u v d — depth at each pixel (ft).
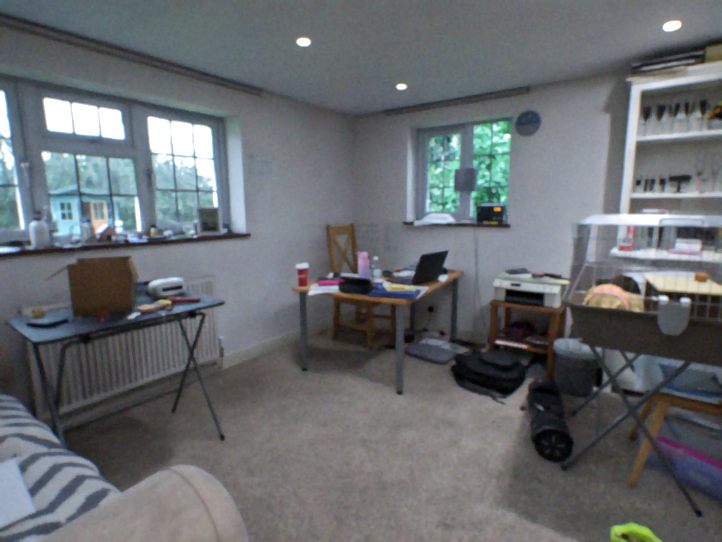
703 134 7.545
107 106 7.977
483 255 11.193
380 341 11.765
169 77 8.249
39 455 4.081
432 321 12.410
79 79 7.009
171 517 2.440
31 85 6.985
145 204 8.675
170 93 8.292
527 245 10.472
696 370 6.071
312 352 10.926
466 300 11.662
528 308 9.109
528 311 10.674
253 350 10.570
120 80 7.525
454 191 11.305
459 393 8.530
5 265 6.424
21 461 3.944
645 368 6.264
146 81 7.896
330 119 12.311
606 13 6.157
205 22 6.355
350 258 13.739
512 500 5.475
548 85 9.720
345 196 13.227
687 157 8.323
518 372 8.558
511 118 10.831
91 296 5.873
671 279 5.539
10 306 6.518
